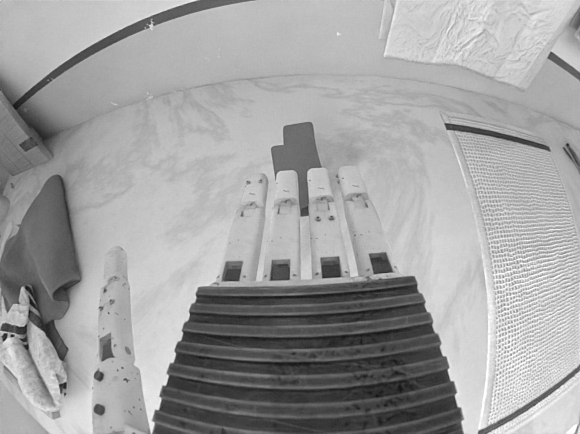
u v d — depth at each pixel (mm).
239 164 247
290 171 143
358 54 256
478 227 194
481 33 137
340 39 237
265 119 267
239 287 71
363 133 247
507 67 158
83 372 176
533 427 90
